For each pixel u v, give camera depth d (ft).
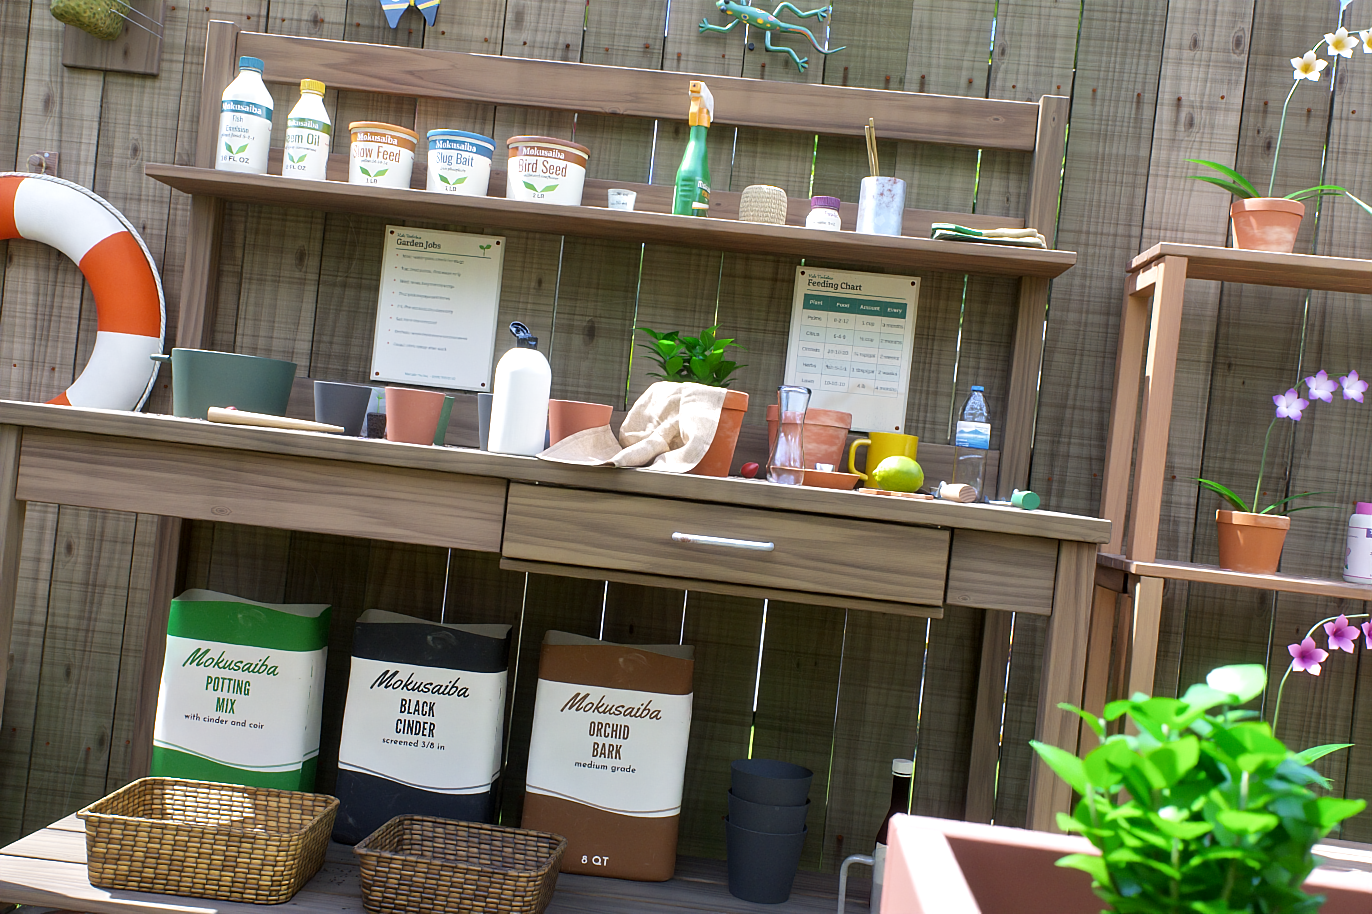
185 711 7.155
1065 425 7.653
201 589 7.509
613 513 5.812
